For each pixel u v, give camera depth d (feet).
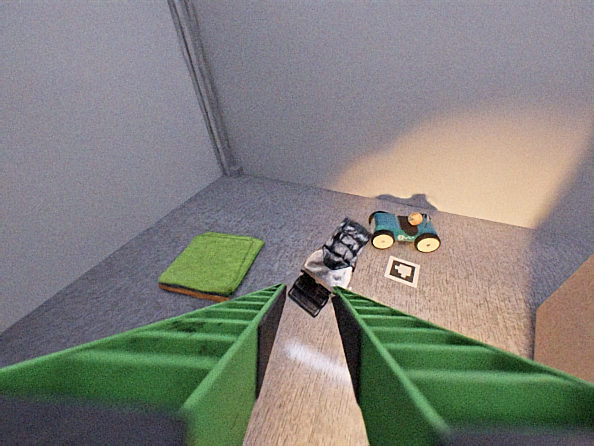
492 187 1.681
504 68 1.270
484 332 1.161
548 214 1.636
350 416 0.929
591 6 1.021
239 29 1.716
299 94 1.841
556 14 1.078
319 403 0.968
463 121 1.504
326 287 0.348
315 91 1.775
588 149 1.331
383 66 1.497
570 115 1.275
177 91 1.932
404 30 1.344
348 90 1.675
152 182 1.917
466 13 1.199
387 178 1.984
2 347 1.208
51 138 1.287
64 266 1.483
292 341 1.175
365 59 1.514
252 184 2.490
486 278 1.414
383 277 1.459
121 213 1.742
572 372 0.748
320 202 2.157
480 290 1.351
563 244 1.601
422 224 1.593
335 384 1.019
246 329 0.187
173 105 1.929
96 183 1.545
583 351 0.740
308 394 0.995
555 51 1.152
